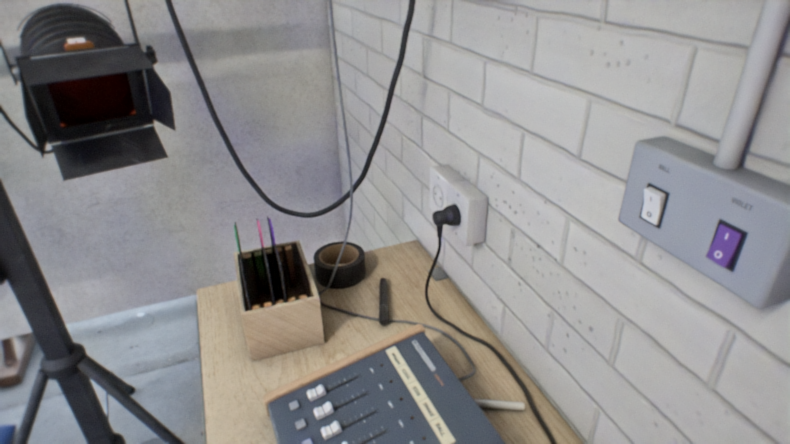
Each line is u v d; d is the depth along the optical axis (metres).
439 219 0.820
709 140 0.428
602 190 0.561
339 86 0.809
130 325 2.151
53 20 0.918
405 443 0.627
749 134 0.386
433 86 0.919
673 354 0.511
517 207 0.733
